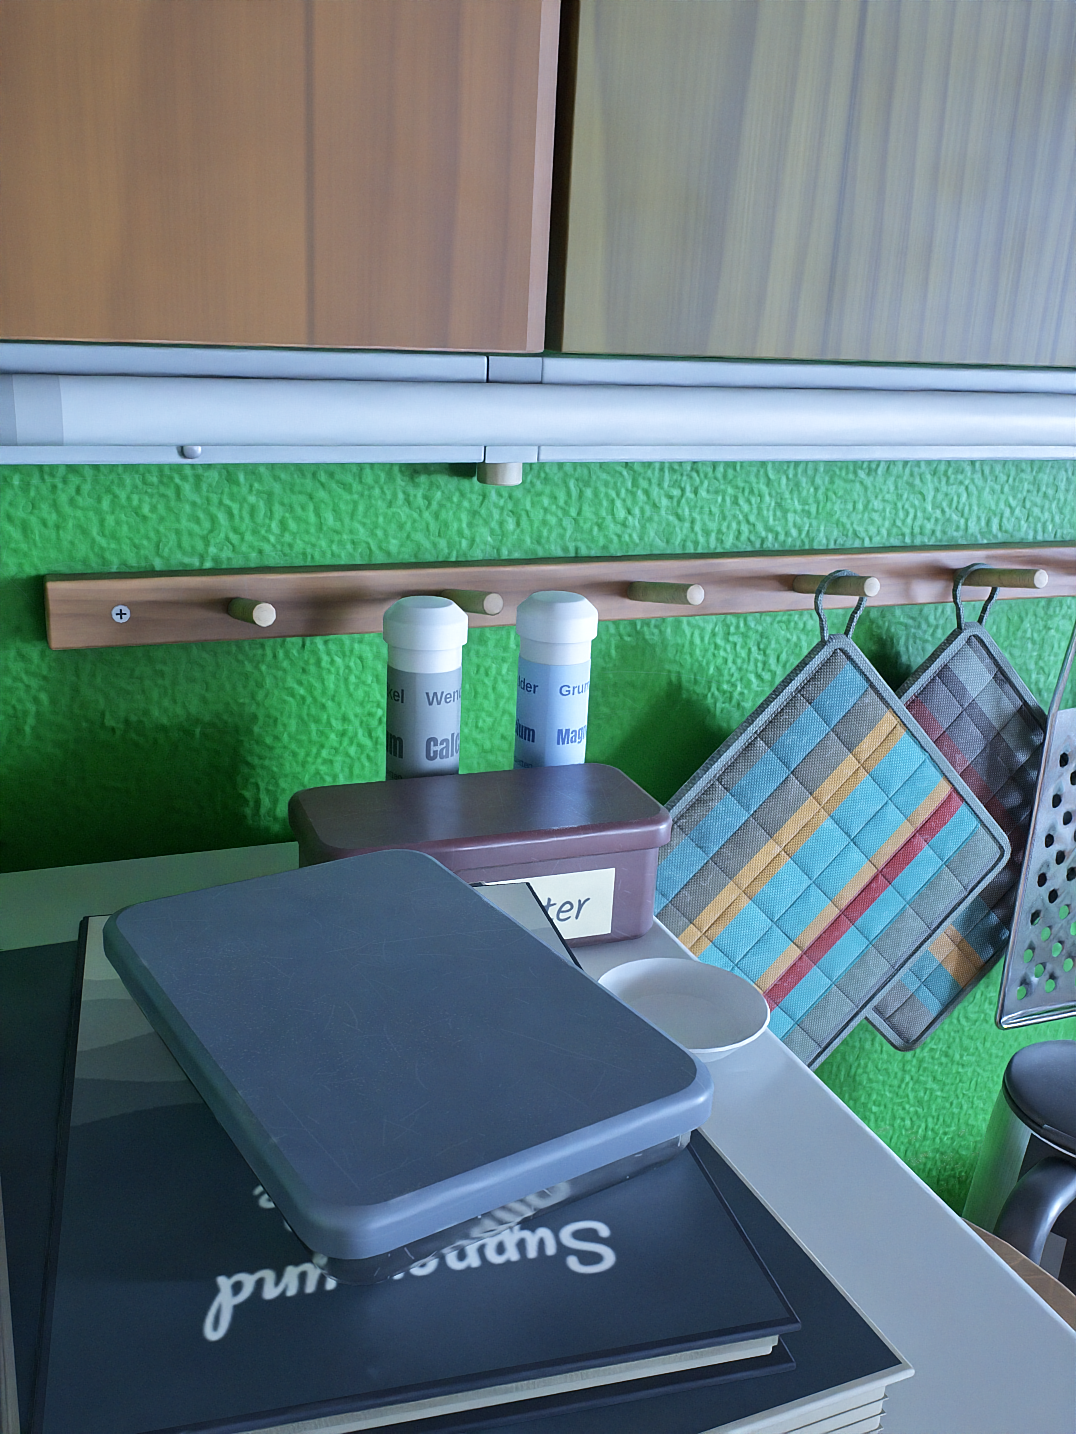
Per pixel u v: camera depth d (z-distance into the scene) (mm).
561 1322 257
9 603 556
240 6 213
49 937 504
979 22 269
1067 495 746
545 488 628
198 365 525
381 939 356
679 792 647
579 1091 293
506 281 243
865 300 280
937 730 719
